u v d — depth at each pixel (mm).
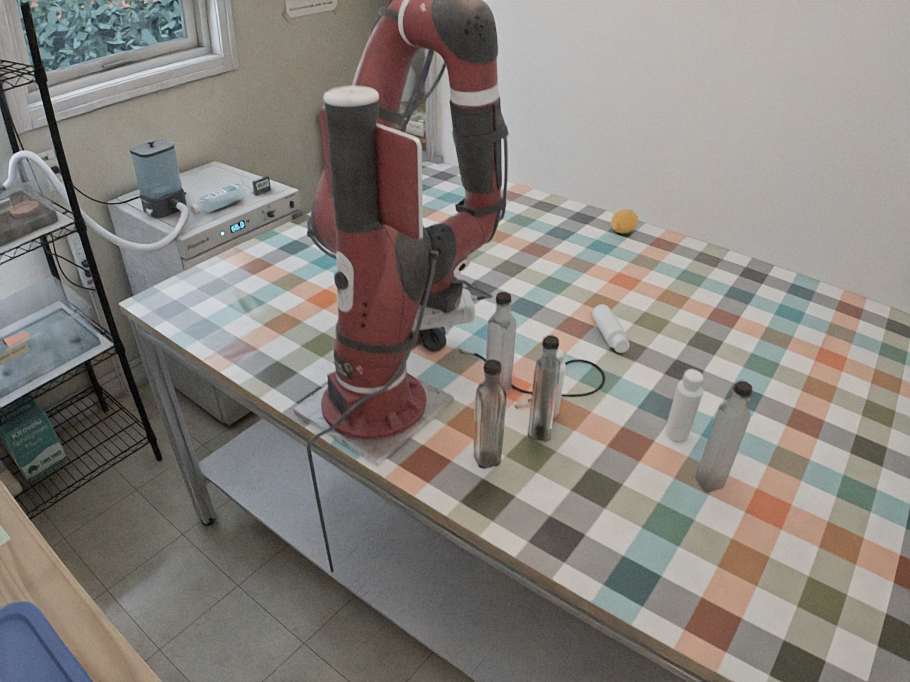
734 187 1800
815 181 1645
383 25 1125
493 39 1061
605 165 2027
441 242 1236
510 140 2202
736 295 1688
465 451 1220
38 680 793
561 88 1989
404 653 1786
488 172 1223
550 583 1003
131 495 2228
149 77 2234
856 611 923
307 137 2980
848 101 1493
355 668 1744
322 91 2940
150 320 1563
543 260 1820
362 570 1743
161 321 1559
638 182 1985
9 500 1260
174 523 2136
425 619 1625
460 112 1141
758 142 1695
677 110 1796
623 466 1190
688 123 1795
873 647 870
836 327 1573
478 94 1112
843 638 887
